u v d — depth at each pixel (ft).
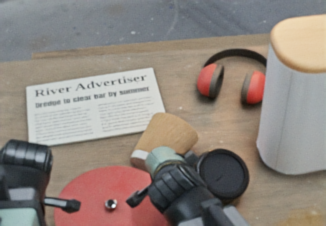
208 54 4.628
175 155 2.860
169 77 4.461
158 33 8.599
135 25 8.760
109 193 3.381
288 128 3.416
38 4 9.285
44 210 2.195
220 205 2.006
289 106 3.273
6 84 4.495
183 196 2.311
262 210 3.586
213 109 4.206
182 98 4.298
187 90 4.354
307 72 3.023
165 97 4.313
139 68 4.548
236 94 4.302
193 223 2.104
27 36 8.711
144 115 4.160
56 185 3.792
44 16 9.044
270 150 3.684
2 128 4.169
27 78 4.530
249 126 4.077
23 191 2.092
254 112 4.168
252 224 3.518
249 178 3.513
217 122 4.117
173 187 2.394
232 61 4.558
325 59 3.019
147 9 9.032
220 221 1.912
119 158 3.929
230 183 3.446
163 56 4.634
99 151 3.980
